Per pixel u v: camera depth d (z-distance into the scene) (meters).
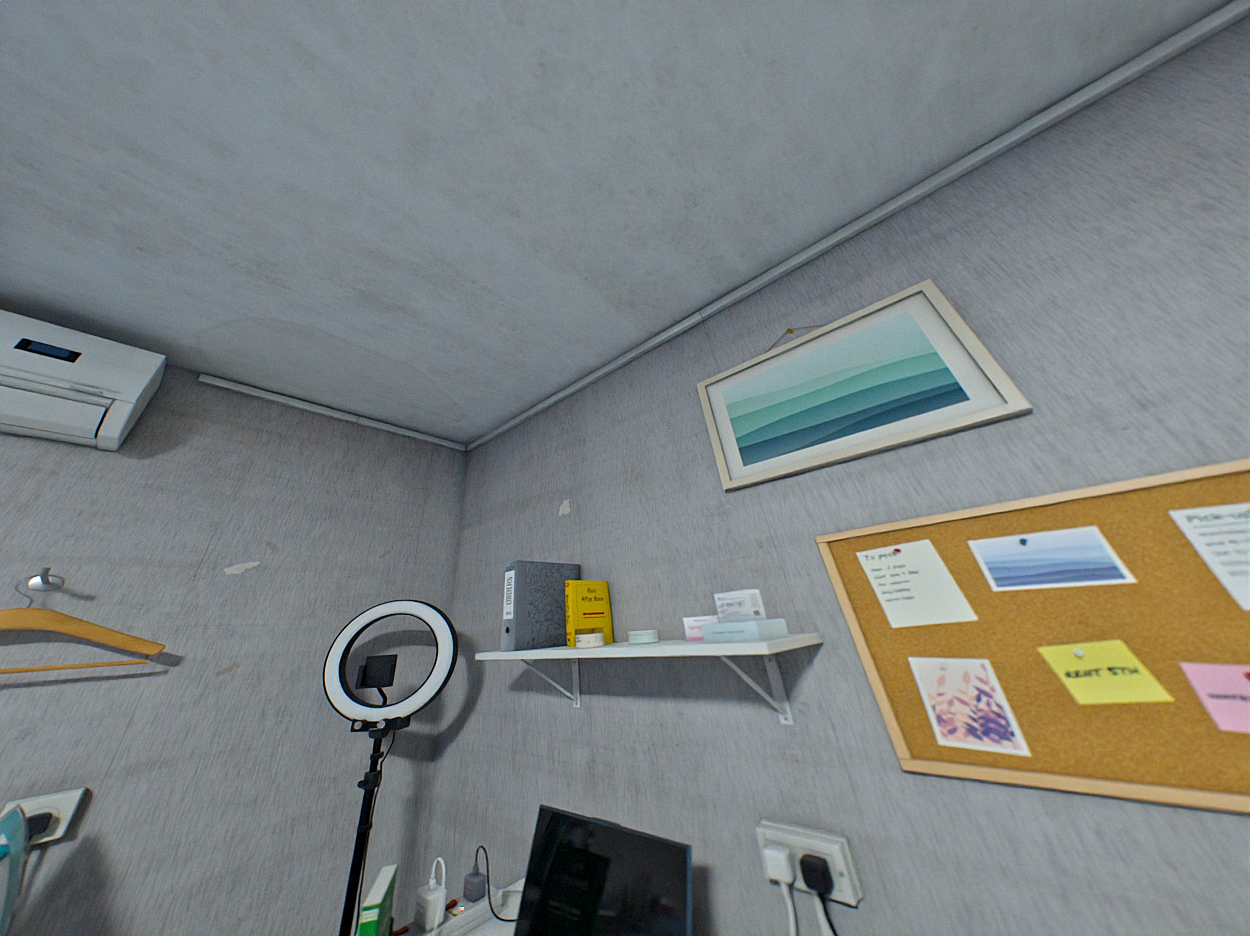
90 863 0.782
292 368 1.264
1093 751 0.465
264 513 1.213
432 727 1.276
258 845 0.934
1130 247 0.603
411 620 1.368
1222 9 0.615
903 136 0.763
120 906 0.784
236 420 1.266
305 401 1.436
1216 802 0.404
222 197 0.780
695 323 1.148
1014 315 0.668
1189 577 0.463
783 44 0.628
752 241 0.953
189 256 0.890
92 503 0.983
